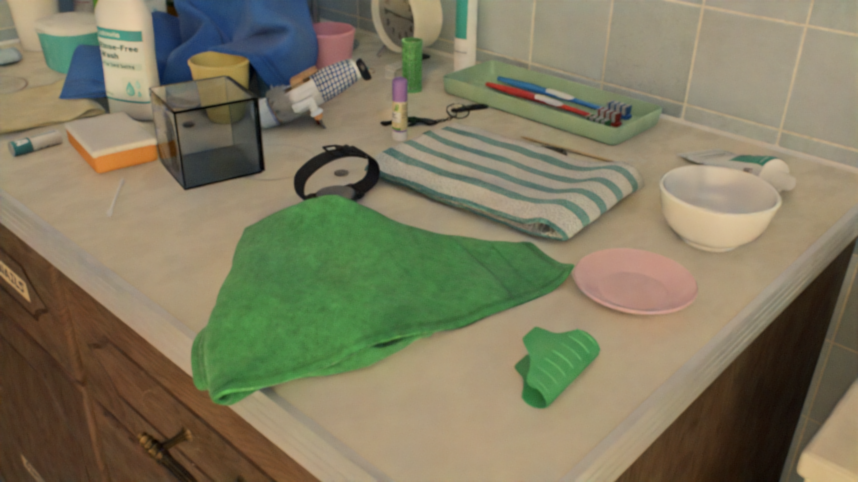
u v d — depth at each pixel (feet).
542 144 2.693
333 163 2.609
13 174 2.491
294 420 1.547
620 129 2.739
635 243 2.180
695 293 1.873
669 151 2.750
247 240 1.913
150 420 2.279
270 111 2.802
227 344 1.626
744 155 2.509
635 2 2.958
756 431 2.584
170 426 2.181
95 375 2.490
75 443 2.954
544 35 3.287
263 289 1.734
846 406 1.847
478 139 2.642
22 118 2.842
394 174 2.437
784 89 2.695
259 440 1.808
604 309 1.897
